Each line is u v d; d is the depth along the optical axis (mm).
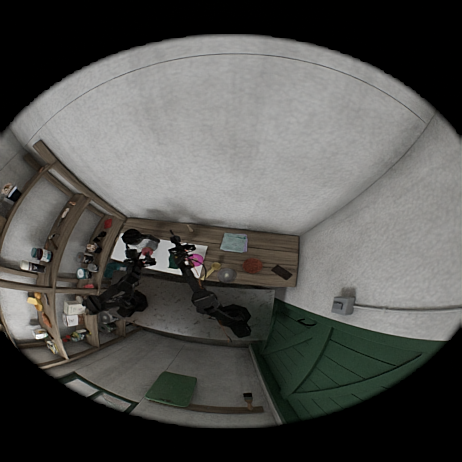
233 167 417
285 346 608
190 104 183
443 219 81
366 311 243
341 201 484
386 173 252
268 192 529
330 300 441
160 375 346
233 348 1099
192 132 280
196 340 1174
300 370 301
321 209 578
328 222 625
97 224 956
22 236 272
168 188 576
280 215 704
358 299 304
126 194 650
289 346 570
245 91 140
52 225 517
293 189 482
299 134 245
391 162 207
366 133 162
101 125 196
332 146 251
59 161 302
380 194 298
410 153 125
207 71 76
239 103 179
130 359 476
